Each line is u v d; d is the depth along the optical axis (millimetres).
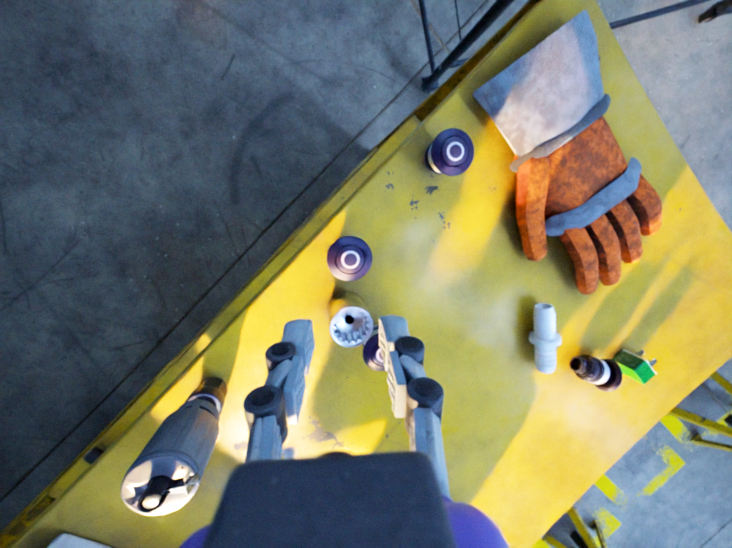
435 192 285
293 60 1065
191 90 1031
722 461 1878
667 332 370
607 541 1856
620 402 380
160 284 1137
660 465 1808
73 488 282
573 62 257
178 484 192
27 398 1139
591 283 310
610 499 1796
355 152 1164
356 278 248
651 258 344
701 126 1404
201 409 228
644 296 354
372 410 321
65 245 1059
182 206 1097
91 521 291
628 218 296
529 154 272
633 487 1808
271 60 1054
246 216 1142
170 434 200
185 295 1160
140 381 1195
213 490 307
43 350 1115
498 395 346
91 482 284
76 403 1171
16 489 1198
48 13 939
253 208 1141
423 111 645
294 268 277
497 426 354
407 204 283
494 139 285
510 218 304
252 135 1090
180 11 985
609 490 1780
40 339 1106
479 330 324
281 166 1128
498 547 54
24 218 1026
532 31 271
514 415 356
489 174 291
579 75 261
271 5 1023
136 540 303
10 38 937
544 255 299
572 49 254
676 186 330
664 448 1787
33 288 1070
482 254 307
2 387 1118
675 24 1285
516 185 291
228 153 1089
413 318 307
